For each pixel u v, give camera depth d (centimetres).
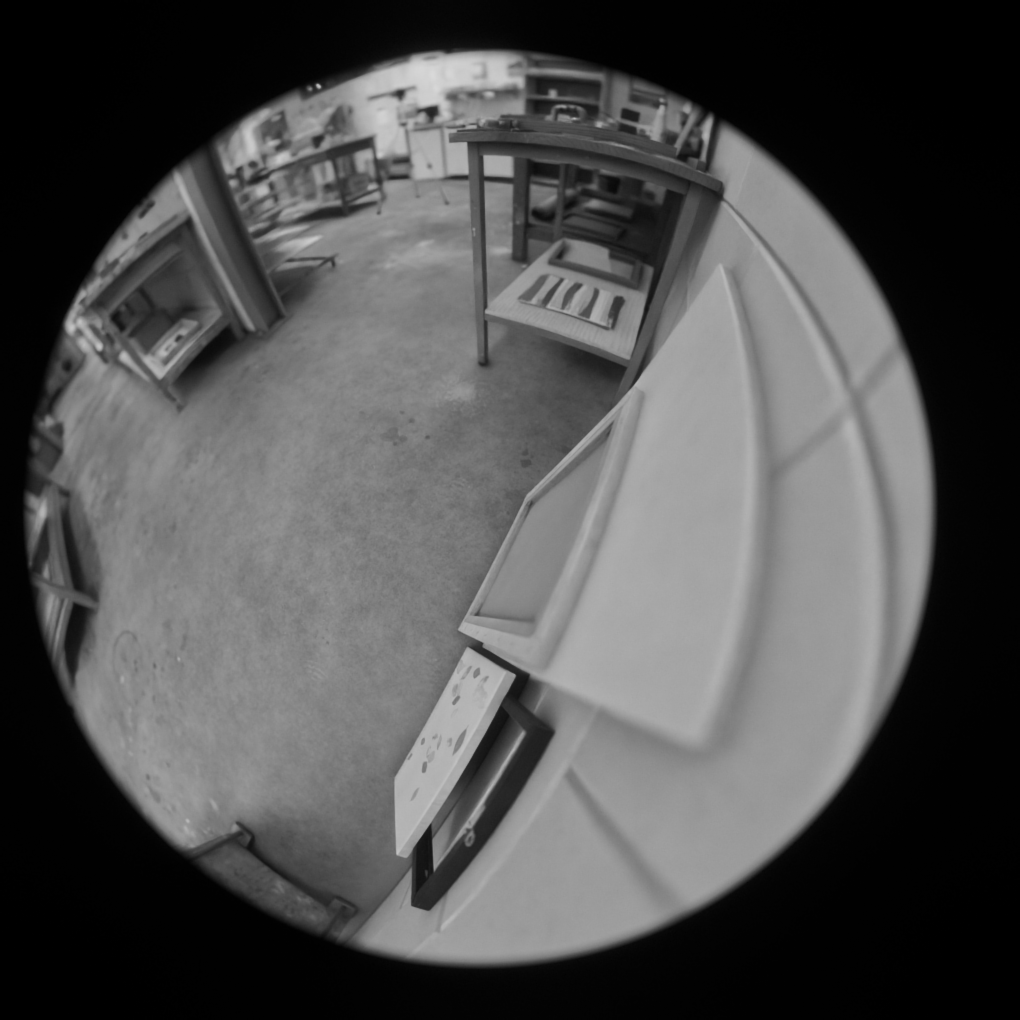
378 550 85.1
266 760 59.8
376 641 75.3
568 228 127.9
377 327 126.3
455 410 103.5
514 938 7.5
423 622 77.2
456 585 80.8
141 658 68.2
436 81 160.4
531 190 244.6
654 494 25.8
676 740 12.0
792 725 5.8
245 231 86.2
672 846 6.7
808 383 10.9
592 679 20.0
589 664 21.7
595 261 107.8
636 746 15.1
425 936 13.6
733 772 7.1
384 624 77.1
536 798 23.1
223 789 53.0
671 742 12.3
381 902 40.9
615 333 84.9
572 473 60.7
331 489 93.3
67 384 222.7
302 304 144.5
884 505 5.2
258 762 59.2
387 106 204.1
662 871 5.9
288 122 216.2
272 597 79.9
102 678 61.1
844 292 6.7
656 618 16.9
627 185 199.2
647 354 107.1
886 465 5.1
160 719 59.7
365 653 74.0
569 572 32.9
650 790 11.0
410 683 71.0
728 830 5.1
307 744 63.1
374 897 41.7
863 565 5.6
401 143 268.3
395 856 49.7
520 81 145.8
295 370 118.4
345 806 56.0
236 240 87.9
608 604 24.4
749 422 15.0
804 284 10.7
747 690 9.3
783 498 12.0
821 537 8.4
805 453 10.7
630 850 8.9
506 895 12.8
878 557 5.0
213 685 67.8
